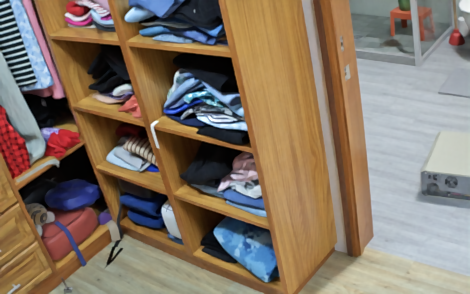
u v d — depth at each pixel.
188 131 2.233
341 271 2.540
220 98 2.051
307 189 2.326
